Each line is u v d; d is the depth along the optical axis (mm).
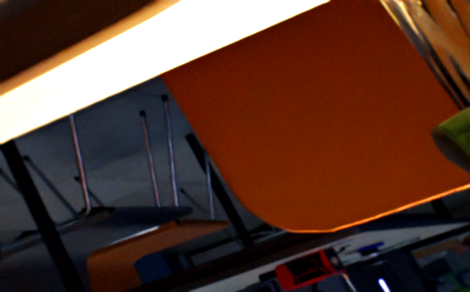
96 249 2696
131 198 4168
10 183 2915
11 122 431
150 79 2530
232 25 394
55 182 3391
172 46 397
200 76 808
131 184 3857
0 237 4111
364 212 786
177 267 6889
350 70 786
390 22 778
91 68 392
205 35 396
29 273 2468
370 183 784
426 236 2889
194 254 7255
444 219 2601
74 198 3776
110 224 2334
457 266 11805
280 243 1966
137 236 2808
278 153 799
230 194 4942
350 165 788
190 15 367
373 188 784
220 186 3227
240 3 371
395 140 780
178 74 812
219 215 5610
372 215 785
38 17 308
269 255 1925
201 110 809
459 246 4271
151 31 371
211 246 7189
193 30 385
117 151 3218
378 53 781
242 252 1998
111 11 303
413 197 778
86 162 3235
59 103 426
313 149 793
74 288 2147
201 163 3261
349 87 787
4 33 313
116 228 2435
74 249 2582
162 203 4555
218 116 807
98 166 3351
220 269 2014
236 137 805
